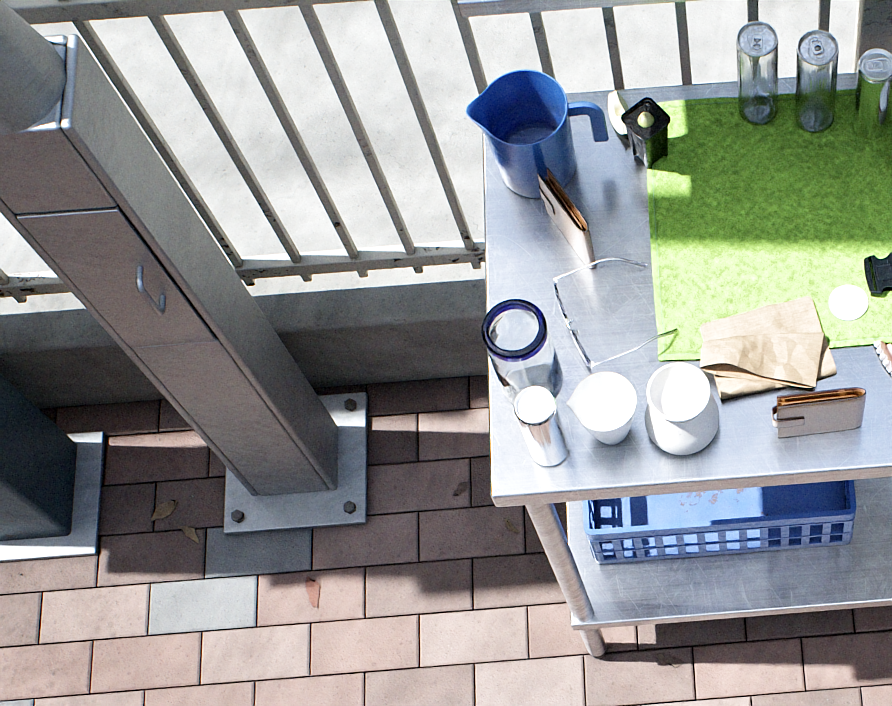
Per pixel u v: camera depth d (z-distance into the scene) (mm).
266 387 2439
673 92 2087
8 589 2795
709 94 2086
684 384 1862
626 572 2543
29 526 2757
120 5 1962
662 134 1989
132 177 1934
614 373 1854
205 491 2856
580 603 2421
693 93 2087
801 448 1916
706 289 1985
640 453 1915
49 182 1855
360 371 2864
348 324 2699
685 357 1953
